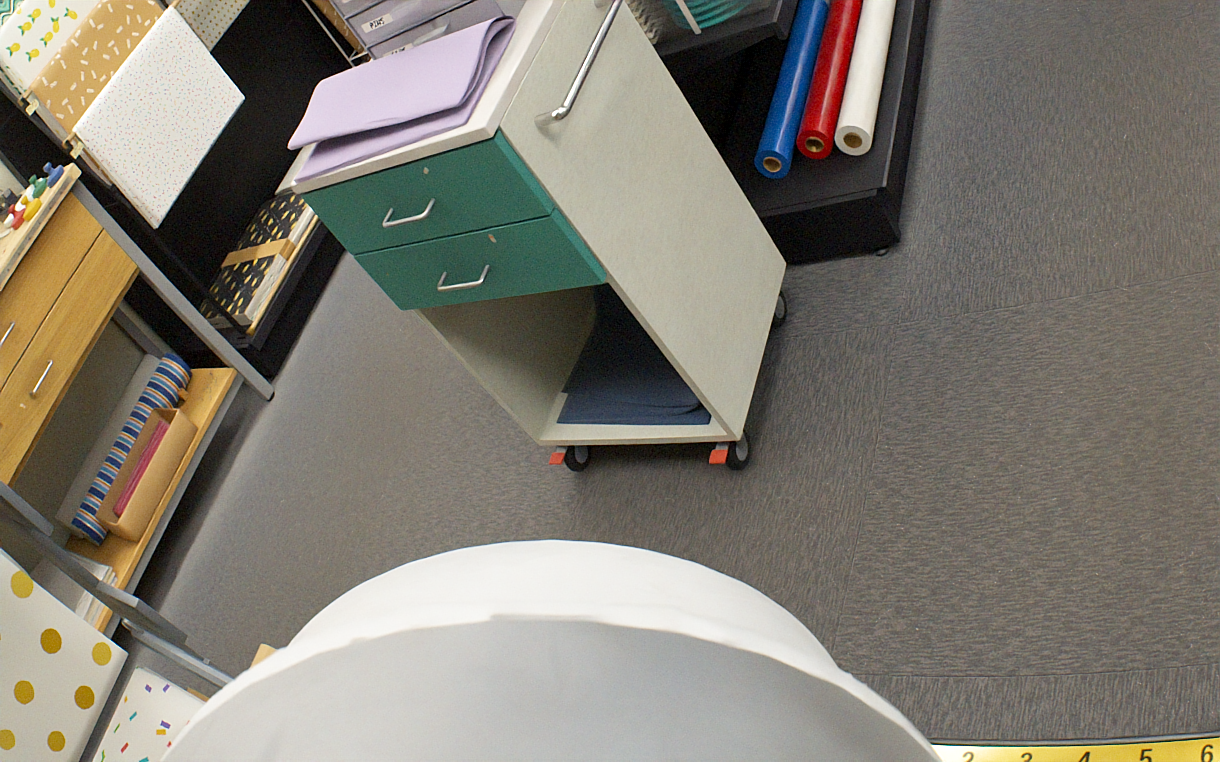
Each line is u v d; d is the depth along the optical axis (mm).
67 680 296
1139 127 1674
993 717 1118
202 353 2945
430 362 2445
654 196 1525
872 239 1832
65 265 2273
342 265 3103
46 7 2532
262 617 2080
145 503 2345
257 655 426
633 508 1753
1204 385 1263
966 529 1352
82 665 303
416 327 2597
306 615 2007
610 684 52
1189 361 1306
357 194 1452
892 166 1792
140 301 2905
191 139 2797
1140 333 1395
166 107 2738
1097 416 1347
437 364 2422
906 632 1288
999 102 1945
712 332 1593
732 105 2489
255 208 3372
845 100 1869
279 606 2078
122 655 319
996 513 1341
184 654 345
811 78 2060
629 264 1442
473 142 1273
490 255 1437
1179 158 1569
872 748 53
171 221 3071
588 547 108
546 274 1421
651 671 55
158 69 2733
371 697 51
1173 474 1203
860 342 1733
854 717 57
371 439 2352
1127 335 1409
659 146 1560
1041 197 1711
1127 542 1180
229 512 2471
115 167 2561
